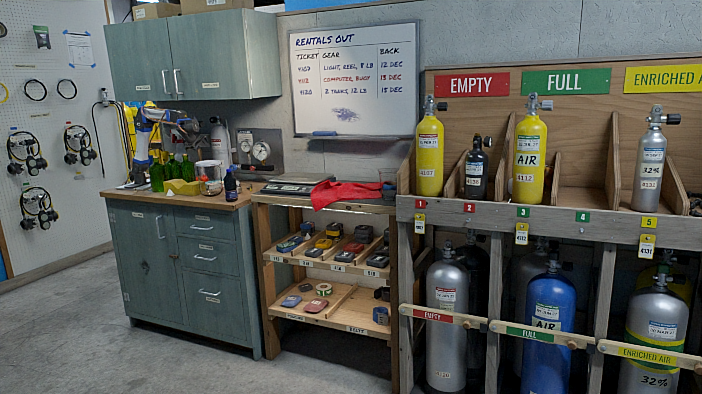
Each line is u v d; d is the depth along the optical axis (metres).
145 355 2.599
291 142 2.593
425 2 2.098
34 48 3.569
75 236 3.979
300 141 2.566
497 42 2.010
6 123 3.429
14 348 2.729
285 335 2.741
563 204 1.722
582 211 1.579
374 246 2.316
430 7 2.094
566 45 1.902
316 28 2.340
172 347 2.667
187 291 2.573
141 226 2.604
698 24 1.706
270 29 2.395
